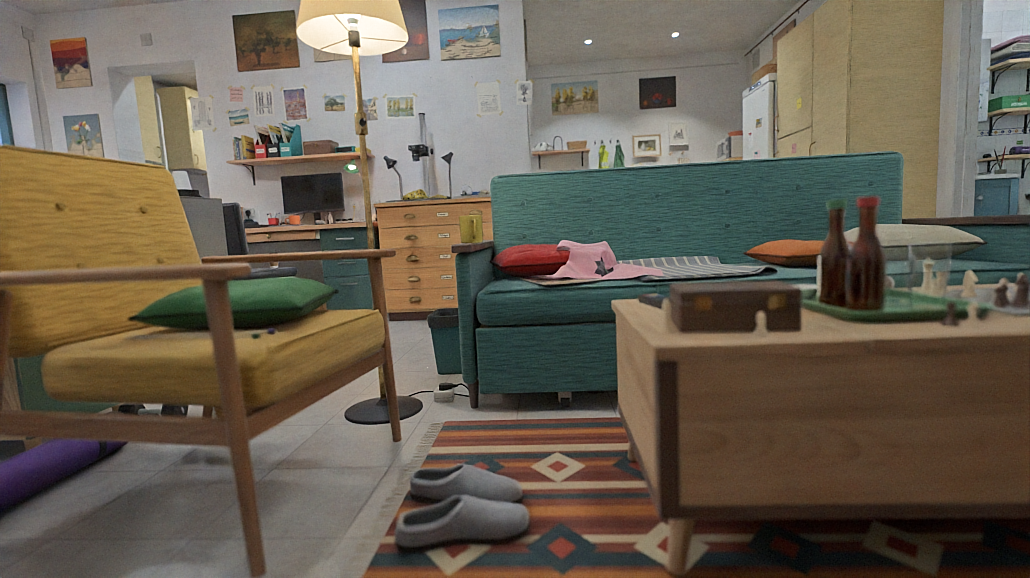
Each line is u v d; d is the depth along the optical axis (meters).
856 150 3.425
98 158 1.360
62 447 1.424
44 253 1.169
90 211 1.297
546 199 2.364
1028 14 3.926
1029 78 3.972
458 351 2.297
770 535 1.012
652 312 1.146
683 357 0.829
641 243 2.355
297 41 4.394
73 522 1.208
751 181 2.290
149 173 1.499
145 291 1.382
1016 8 3.931
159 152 5.495
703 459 0.856
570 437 1.540
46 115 4.626
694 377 0.842
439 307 3.826
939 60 3.326
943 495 0.834
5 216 1.116
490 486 1.163
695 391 0.844
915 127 3.382
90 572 1.014
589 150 6.547
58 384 1.084
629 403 1.191
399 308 3.849
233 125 4.525
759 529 1.034
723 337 0.862
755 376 0.834
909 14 3.308
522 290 1.733
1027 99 3.822
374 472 1.385
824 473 0.844
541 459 1.402
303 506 1.226
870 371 0.820
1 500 1.237
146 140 5.322
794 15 5.212
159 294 1.421
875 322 0.907
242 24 4.401
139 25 4.487
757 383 0.835
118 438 1.009
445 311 2.498
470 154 4.402
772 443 0.845
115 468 1.498
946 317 0.856
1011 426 0.813
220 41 4.450
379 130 4.436
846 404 0.829
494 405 1.874
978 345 0.793
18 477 1.285
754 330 0.893
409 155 4.442
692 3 5.027
